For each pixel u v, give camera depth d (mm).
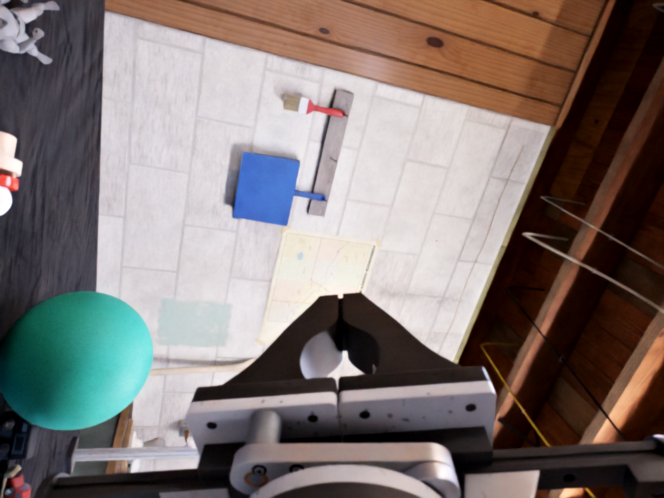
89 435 1639
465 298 2138
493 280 2329
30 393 503
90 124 856
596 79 1973
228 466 120
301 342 161
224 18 1389
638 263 1715
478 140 1796
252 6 1393
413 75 1607
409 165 1768
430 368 140
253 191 1603
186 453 1117
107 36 1346
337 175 1714
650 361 1428
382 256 1921
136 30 1360
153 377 1903
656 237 1654
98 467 1532
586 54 1719
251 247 1755
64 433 965
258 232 1735
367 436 124
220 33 1403
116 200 1556
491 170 1873
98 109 905
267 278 1831
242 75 1483
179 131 1509
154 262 1686
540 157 1914
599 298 1840
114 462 1542
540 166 2097
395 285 2004
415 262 1980
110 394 538
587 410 1841
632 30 1851
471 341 2481
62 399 509
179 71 1432
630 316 1713
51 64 607
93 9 780
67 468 1024
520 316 2260
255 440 112
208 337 1880
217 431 125
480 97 1705
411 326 2131
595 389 1815
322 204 1727
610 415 1504
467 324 2214
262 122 1563
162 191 1580
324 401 120
